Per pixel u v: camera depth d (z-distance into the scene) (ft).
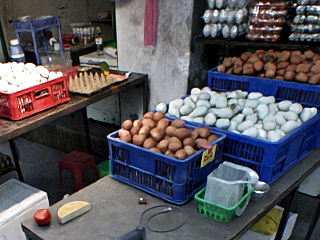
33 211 7.478
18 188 7.890
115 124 10.429
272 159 4.107
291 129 4.215
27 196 7.569
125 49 8.048
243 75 5.242
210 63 7.821
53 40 11.106
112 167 4.766
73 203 4.318
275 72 4.983
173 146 3.985
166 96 7.953
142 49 7.742
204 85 8.007
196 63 7.386
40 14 12.462
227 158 4.545
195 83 7.676
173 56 7.322
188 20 6.718
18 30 7.212
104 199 4.491
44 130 11.945
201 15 6.839
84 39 10.803
